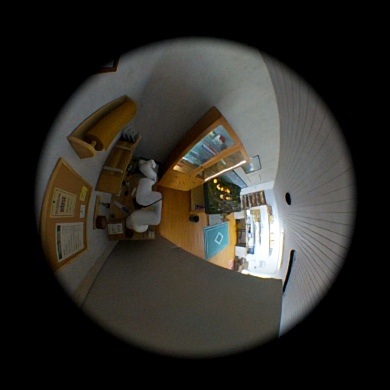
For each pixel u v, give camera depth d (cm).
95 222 27.7
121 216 62.4
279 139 71.6
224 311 11.1
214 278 34.0
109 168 34.5
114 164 38.7
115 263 33.3
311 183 32.9
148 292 19.8
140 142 91.9
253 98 32.4
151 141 95.9
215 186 204.4
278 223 274.6
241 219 453.2
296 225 80.6
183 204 223.8
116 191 39.4
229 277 32.2
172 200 203.0
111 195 60.1
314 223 29.3
